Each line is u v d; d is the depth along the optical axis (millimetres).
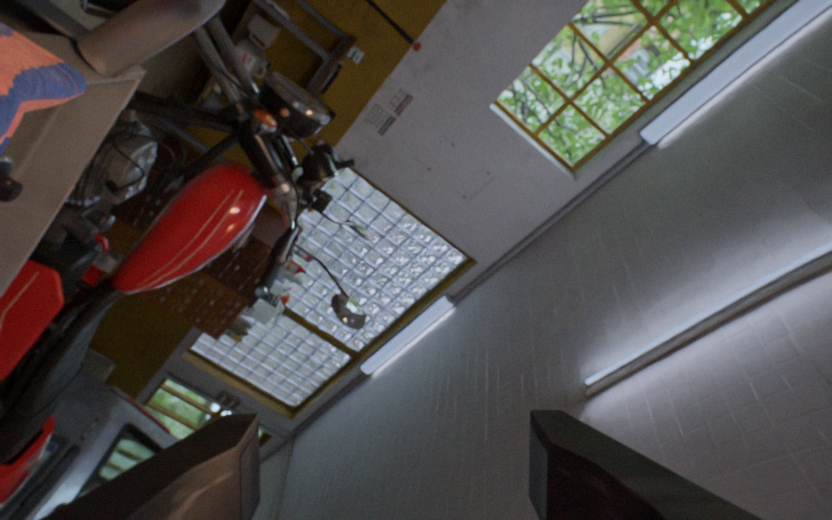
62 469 2658
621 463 118
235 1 4003
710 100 4017
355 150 4706
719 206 3263
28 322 1393
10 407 1549
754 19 3856
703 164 3629
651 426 2713
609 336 3360
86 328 1466
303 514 5538
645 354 2974
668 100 4128
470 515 3425
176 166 1426
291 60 4326
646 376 2931
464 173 4688
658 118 4140
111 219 1488
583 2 3799
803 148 3023
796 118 3203
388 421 5203
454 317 5376
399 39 4114
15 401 1543
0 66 217
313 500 5542
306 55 4286
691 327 2827
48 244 1378
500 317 4615
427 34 4065
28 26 326
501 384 4004
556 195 4692
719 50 3969
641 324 3197
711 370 2625
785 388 2301
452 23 3996
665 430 2634
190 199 1323
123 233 4926
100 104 340
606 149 4472
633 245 3716
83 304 1433
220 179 1338
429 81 4266
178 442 129
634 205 3996
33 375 1537
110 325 6534
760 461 2211
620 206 4140
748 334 2583
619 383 3058
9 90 216
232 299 5178
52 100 251
